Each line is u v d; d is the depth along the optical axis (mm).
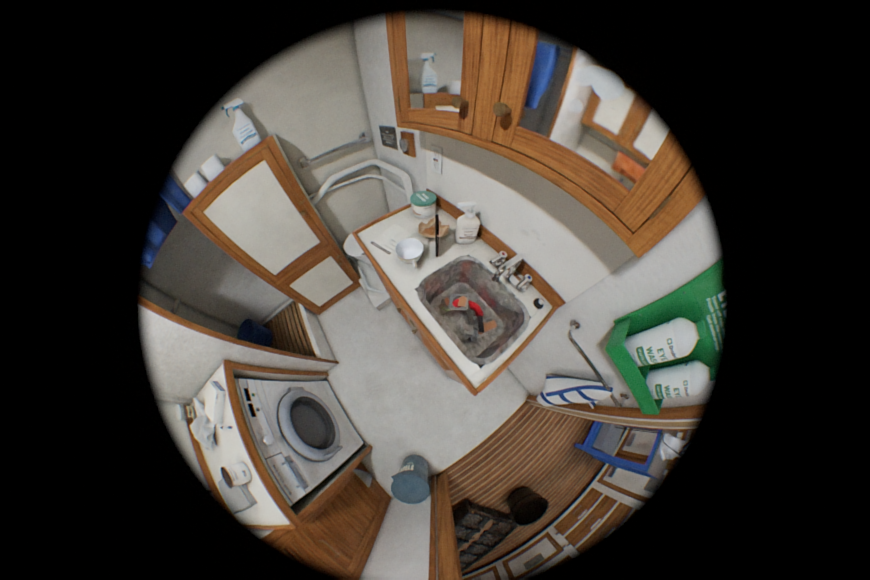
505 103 151
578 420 965
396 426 1044
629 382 235
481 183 465
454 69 140
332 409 946
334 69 264
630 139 60
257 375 556
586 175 147
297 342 1139
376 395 1141
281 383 671
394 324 1382
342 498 497
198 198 214
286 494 236
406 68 178
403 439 1001
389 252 613
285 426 481
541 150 176
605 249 265
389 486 818
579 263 350
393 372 1219
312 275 1067
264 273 755
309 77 237
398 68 182
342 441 781
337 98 425
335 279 1264
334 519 335
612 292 298
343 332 1350
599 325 375
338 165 776
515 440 965
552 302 504
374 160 830
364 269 1502
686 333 95
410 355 1275
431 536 314
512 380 1173
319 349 1092
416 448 971
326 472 490
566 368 606
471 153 406
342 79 339
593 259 307
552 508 595
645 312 218
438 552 220
